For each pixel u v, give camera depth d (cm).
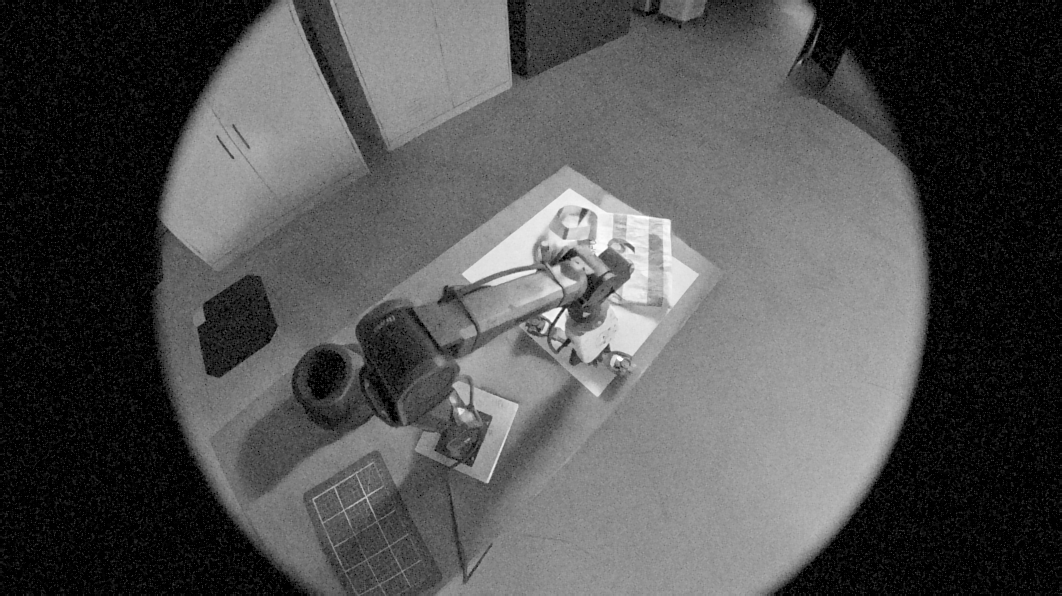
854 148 208.7
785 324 141.8
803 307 145.9
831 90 223.8
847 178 191.6
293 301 147.5
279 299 148.0
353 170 181.0
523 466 62.7
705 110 221.9
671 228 168.4
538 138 203.7
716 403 125.5
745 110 224.0
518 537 104.0
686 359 134.5
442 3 160.3
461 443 51.3
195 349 134.3
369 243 163.8
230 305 145.7
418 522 57.4
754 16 327.4
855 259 159.8
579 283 43.5
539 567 99.4
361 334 28.9
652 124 211.9
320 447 63.5
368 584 51.4
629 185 183.5
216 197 134.6
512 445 64.6
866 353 133.9
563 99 225.3
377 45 152.7
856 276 154.5
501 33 197.6
